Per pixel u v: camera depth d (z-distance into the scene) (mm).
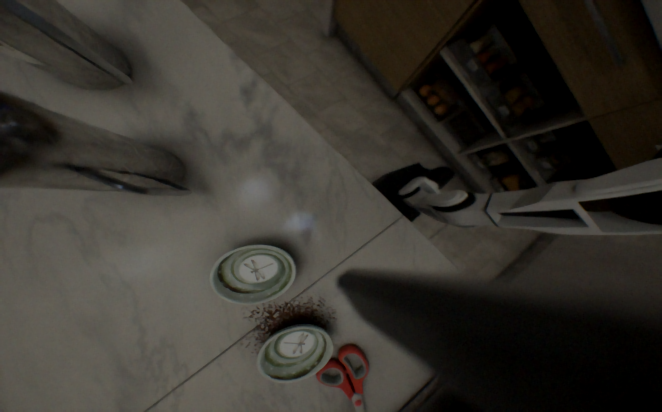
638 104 509
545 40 530
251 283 183
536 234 1546
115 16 154
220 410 190
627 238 1874
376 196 221
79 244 156
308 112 1042
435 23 672
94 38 131
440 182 861
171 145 168
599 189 284
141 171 127
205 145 175
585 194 298
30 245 149
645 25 415
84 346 161
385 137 1165
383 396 238
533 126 809
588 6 428
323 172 204
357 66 1097
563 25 489
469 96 1082
